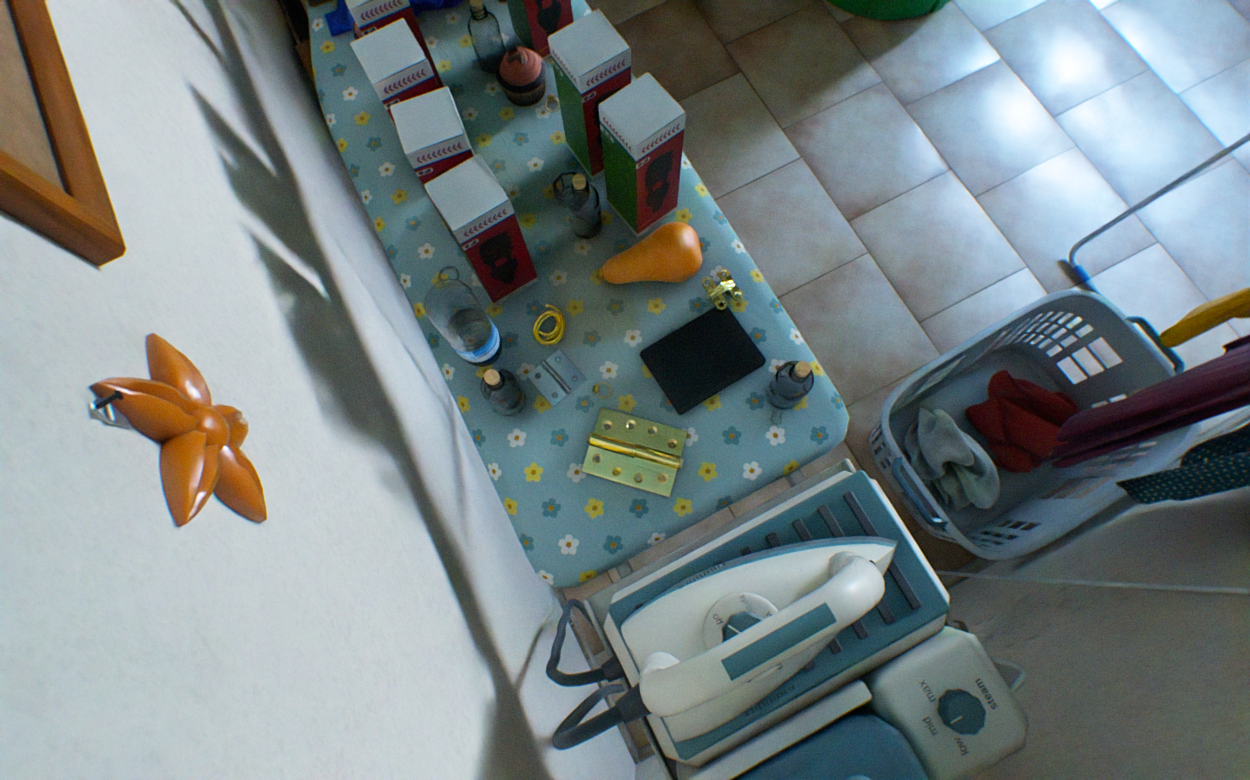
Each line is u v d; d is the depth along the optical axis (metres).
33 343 0.297
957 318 1.688
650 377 0.767
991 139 1.820
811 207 1.793
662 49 1.957
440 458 1.015
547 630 1.171
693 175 0.838
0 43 0.376
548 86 0.882
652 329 0.782
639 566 1.565
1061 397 1.510
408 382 1.065
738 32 1.959
